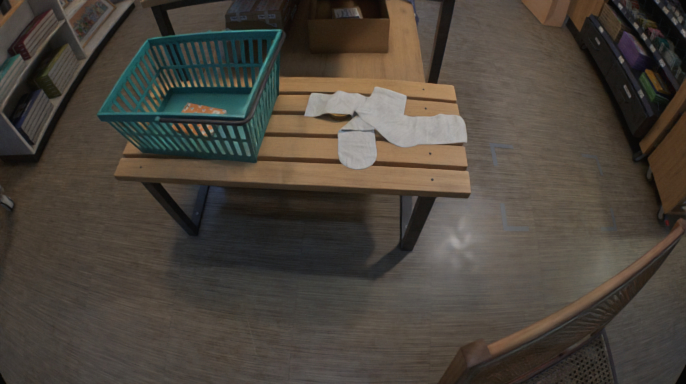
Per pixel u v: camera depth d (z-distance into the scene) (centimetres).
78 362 98.6
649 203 129.1
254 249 125.5
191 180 88.1
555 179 137.4
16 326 101.1
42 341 100.2
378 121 94.1
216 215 132.5
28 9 126.8
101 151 151.1
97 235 127.9
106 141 154.2
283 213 132.5
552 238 123.9
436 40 102.0
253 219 131.5
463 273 119.2
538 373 61.8
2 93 109.6
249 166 89.2
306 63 138.5
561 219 127.8
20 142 131.9
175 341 107.6
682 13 87.7
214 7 210.9
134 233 128.6
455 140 91.8
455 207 132.2
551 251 121.2
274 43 80.5
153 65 91.7
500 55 178.8
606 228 124.2
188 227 121.0
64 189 140.4
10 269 116.2
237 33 84.7
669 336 92.6
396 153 90.2
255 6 138.0
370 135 92.9
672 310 98.8
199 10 210.8
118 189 139.4
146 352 104.6
